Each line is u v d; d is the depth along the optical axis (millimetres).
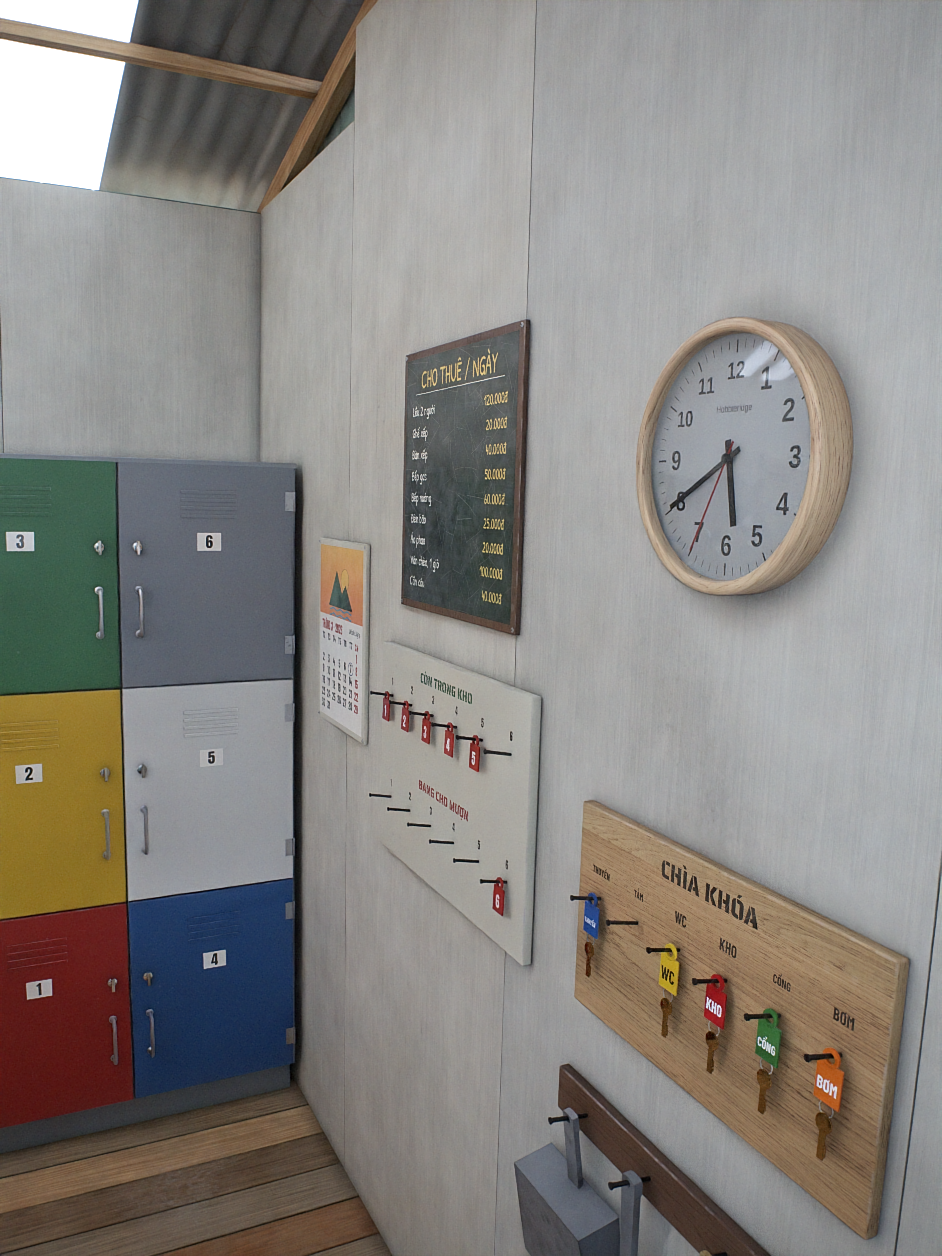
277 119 2664
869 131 960
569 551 1490
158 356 2910
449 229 1817
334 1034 2631
